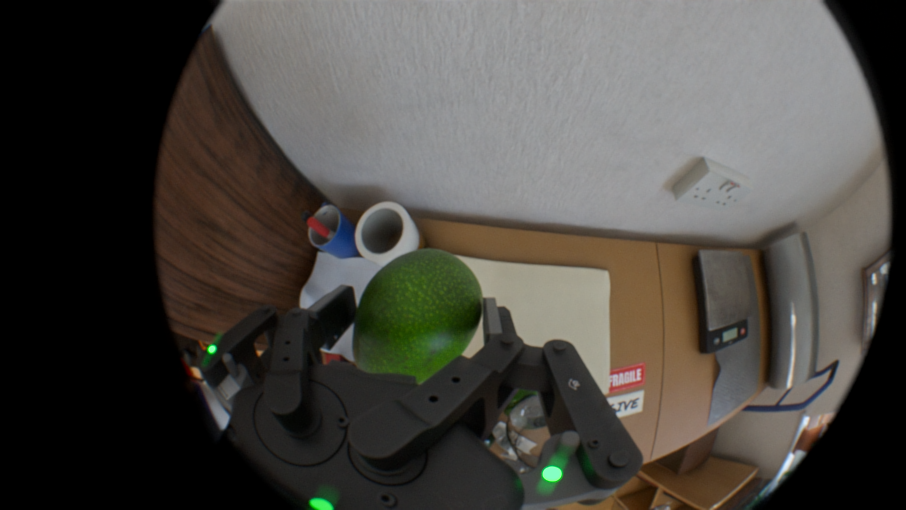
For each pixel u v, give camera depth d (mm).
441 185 378
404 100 218
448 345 92
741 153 228
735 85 145
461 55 173
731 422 454
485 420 52
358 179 366
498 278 393
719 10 84
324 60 145
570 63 177
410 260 105
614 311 396
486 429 52
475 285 117
